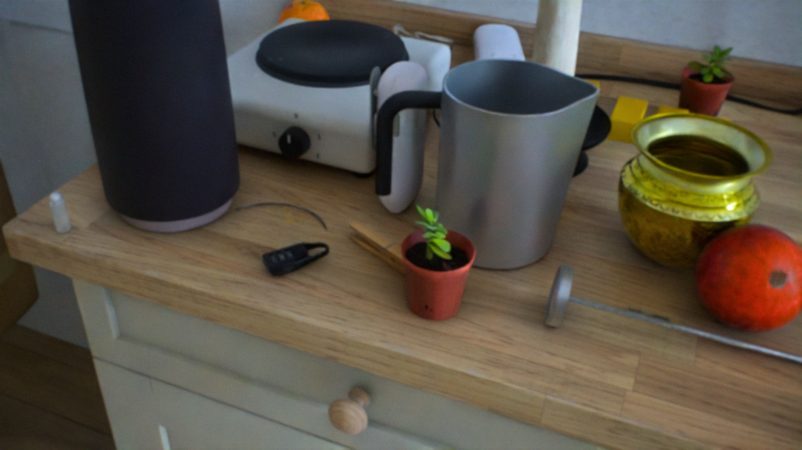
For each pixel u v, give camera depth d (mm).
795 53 891
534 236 618
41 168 1529
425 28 1031
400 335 566
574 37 704
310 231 670
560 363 546
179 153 613
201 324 706
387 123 607
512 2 987
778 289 538
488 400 546
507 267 628
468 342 562
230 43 1190
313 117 715
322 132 714
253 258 637
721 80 849
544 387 527
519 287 615
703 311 596
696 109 842
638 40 947
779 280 537
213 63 603
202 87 600
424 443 664
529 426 612
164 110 590
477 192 592
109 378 800
